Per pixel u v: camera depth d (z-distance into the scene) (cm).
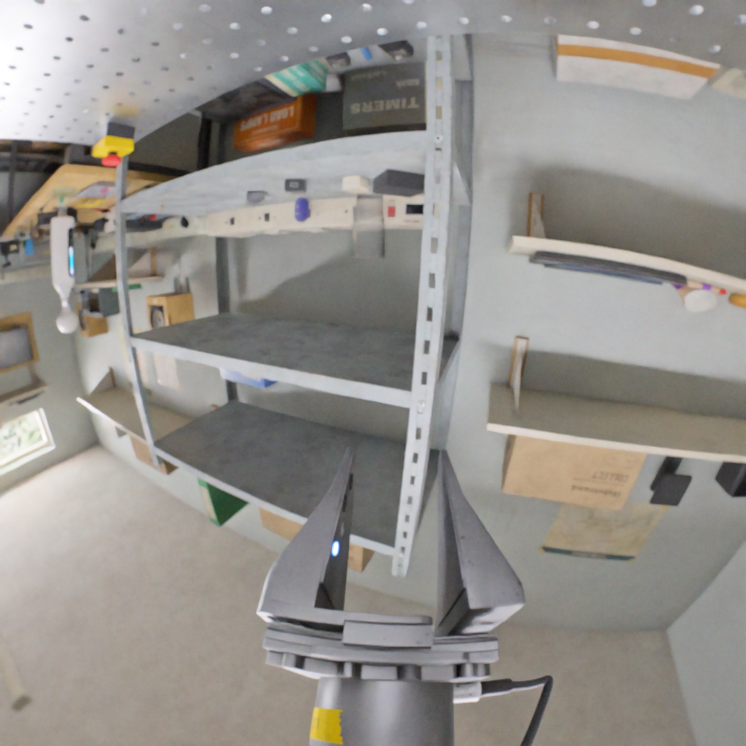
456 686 8.5
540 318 80.9
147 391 163.8
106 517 155.3
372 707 6.8
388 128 68.7
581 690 71.6
